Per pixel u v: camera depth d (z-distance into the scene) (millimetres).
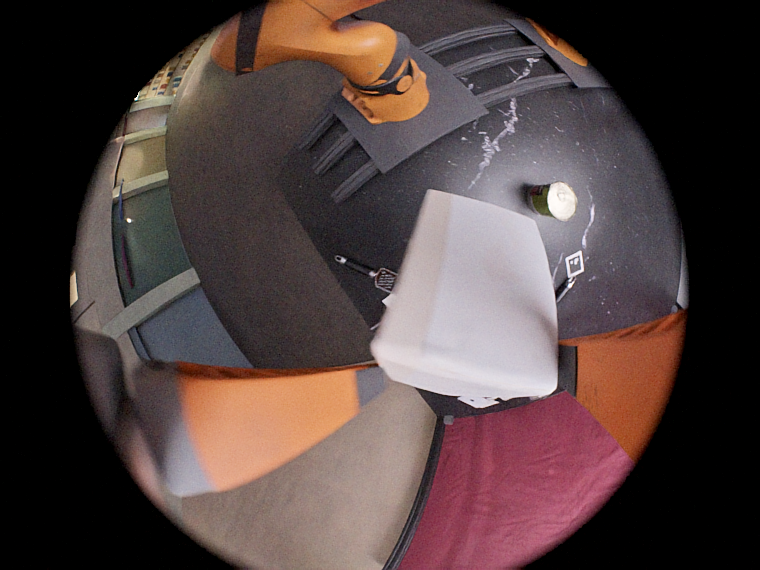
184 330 2823
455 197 87
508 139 253
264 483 754
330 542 275
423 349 51
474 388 58
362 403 66
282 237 1597
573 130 145
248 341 3282
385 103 232
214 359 3272
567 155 194
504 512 192
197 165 1686
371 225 475
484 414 647
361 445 922
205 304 3542
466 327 52
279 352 2763
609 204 174
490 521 187
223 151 1379
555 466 221
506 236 70
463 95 216
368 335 1735
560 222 281
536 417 455
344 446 968
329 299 1712
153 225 2317
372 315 612
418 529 275
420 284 61
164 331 2315
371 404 1263
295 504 550
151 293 2066
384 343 53
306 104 915
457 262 65
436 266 65
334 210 492
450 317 55
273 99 926
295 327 2173
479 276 61
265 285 2049
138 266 1859
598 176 163
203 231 2304
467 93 209
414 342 52
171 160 2124
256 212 1589
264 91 881
